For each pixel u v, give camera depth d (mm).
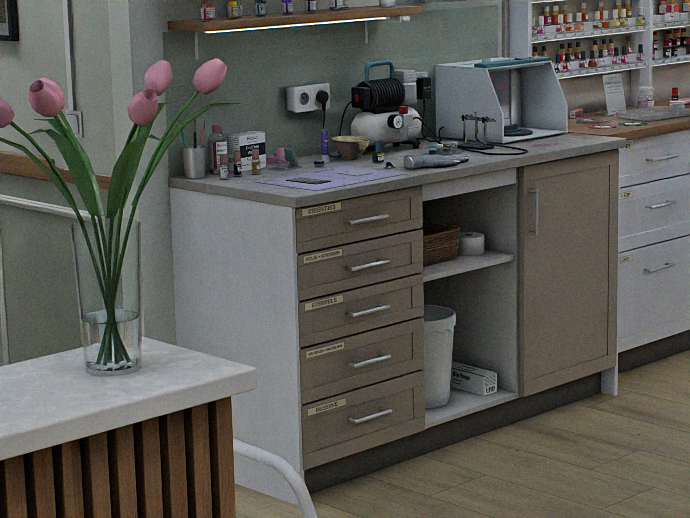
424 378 4928
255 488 4776
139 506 2069
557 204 5269
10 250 5326
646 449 5066
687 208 5964
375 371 4774
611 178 5447
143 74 4728
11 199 5255
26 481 1949
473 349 5390
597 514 4529
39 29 5006
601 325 5524
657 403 5536
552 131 5572
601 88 6211
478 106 5396
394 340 4817
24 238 5252
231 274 4698
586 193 5368
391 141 5256
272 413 4663
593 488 4734
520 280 5207
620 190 5659
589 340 5488
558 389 5501
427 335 5066
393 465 4972
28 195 5194
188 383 2028
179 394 2011
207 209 4730
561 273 5332
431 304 5499
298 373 4561
